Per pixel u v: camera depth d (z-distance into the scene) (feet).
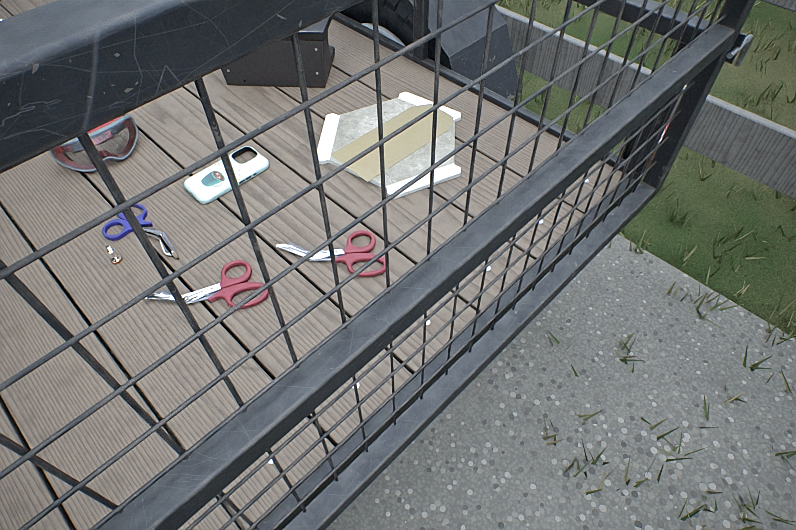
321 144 3.522
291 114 0.862
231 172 0.855
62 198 3.288
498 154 3.478
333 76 4.065
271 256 2.974
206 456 1.244
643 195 3.133
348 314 2.750
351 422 2.374
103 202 3.260
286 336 1.257
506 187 3.286
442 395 2.377
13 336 2.677
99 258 2.985
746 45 2.657
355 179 3.351
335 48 4.314
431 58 4.312
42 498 2.192
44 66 0.510
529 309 2.652
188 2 0.575
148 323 2.713
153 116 3.791
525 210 1.723
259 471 2.248
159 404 2.441
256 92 3.952
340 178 3.359
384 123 3.644
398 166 3.376
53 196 3.300
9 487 2.221
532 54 5.028
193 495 1.196
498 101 3.780
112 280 2.887
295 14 0.680
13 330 2.699
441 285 1.558
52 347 2.635
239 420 1.297
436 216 3.144
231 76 3.944
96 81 0.552
